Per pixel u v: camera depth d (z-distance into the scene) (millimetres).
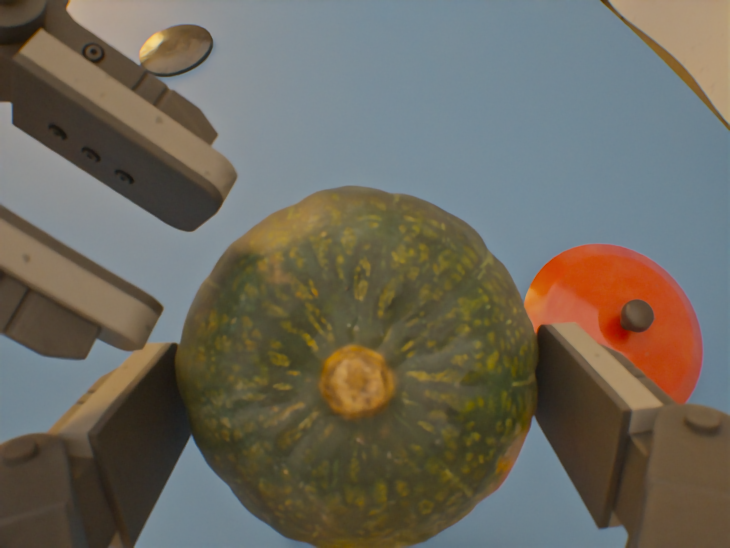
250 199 478
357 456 79
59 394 406
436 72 539
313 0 599
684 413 58
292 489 79
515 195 472
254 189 483
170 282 446
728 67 478
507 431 82
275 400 80
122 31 595
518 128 505
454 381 80
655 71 541
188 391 86
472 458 80
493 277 88
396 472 78
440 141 500
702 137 499
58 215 481
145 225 471
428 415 79
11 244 57
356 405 69
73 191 492
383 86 532
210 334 82
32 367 416
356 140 503
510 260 444
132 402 79
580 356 82
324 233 84
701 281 430
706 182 475
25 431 393
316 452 79
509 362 83
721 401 385
